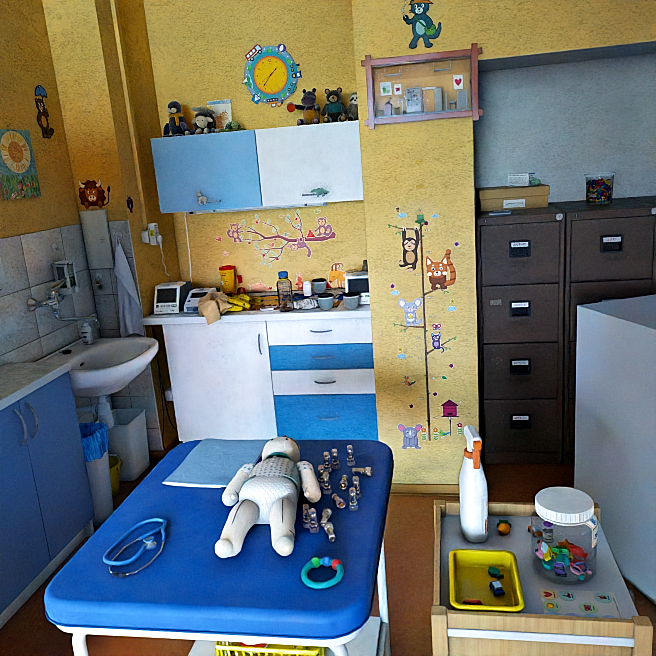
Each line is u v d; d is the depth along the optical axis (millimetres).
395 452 3225
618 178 3633
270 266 4093
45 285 3244
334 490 1704
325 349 3525
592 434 2560
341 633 1251
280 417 3673
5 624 2530
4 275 2767
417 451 3204
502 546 1410
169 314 3694
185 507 1678
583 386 2575
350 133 3426
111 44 3425
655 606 2352
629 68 3487
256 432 3722
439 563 1319
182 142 3585
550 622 1144
